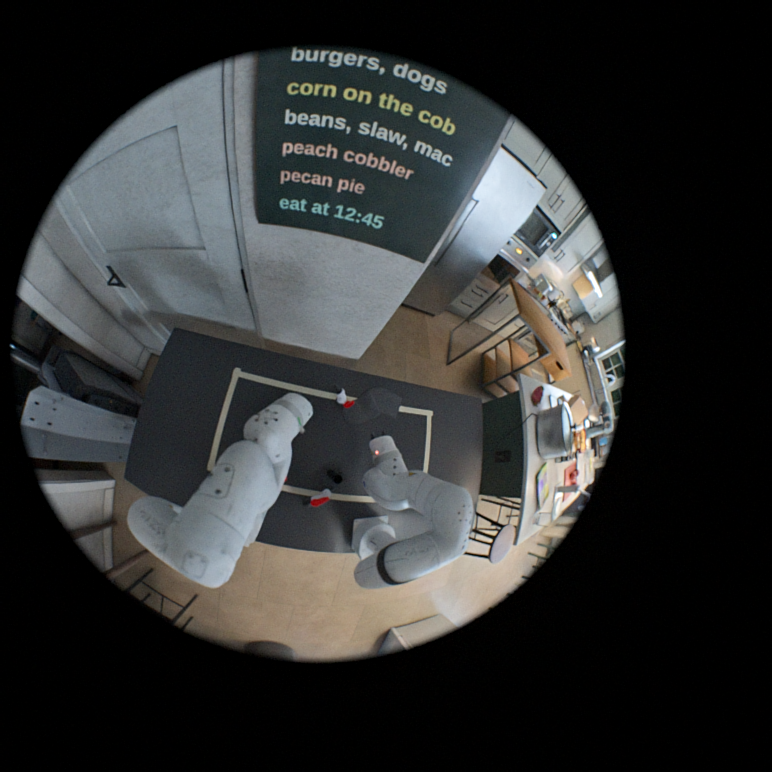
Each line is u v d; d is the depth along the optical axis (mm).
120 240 378
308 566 886
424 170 176
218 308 697
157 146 161
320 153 189
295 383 703
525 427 595
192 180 246
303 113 132
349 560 931
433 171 172
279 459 309
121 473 907
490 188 638
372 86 83
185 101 92
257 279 482
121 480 880
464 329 2028
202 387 645
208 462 539
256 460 223
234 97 103
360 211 270
